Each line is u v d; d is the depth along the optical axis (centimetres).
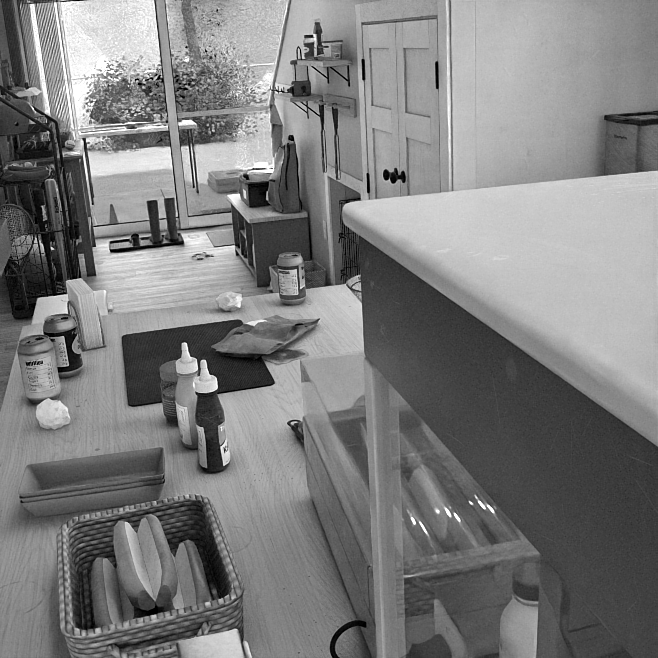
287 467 129.9
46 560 109.3
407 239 41.3
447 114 301.2
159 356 178.4
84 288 185.9
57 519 118.9
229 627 88.6
